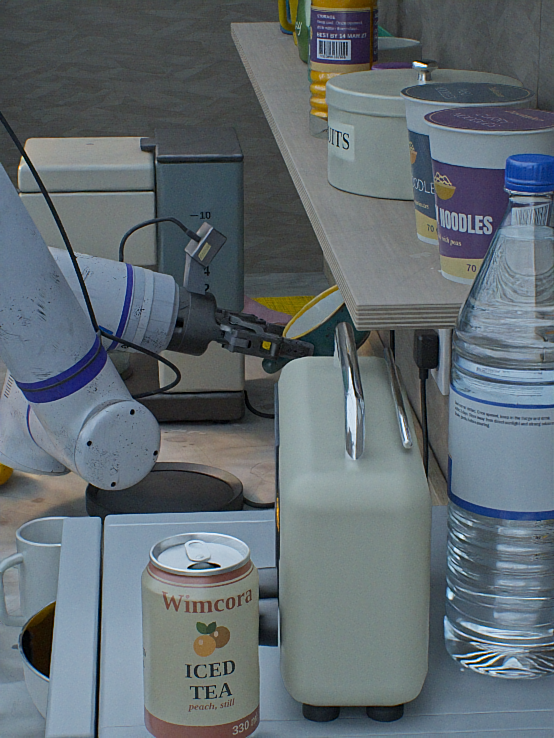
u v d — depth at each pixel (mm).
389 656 1079
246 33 2509
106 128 3138
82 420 1973
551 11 1531
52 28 3084
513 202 1216
